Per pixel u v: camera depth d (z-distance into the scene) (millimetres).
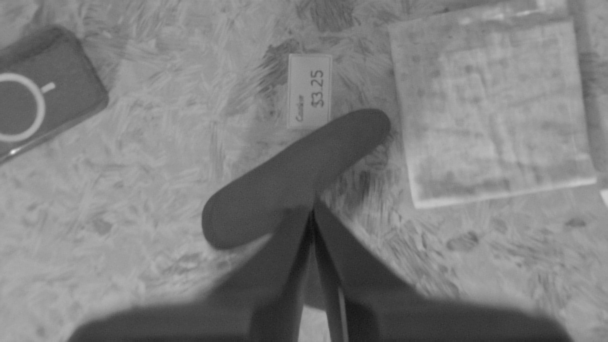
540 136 266
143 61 271
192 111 272
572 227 273
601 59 268
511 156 267
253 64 270
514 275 275
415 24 266
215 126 272
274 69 270
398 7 268
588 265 274
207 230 164
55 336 280
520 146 267
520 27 264
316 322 278
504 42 264
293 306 87
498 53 264
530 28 263
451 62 264
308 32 269
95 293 278
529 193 272
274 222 131
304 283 106
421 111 265
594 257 274
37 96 269
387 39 269
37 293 278
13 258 278
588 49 268
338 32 269
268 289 72
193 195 274
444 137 267
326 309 102
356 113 219
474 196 265
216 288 73
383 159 272
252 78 271
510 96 265
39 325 279
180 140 273
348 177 273
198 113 272
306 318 278
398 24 263
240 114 272
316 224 107
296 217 106
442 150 267
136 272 277
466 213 273
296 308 93
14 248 277
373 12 268
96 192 275
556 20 264
